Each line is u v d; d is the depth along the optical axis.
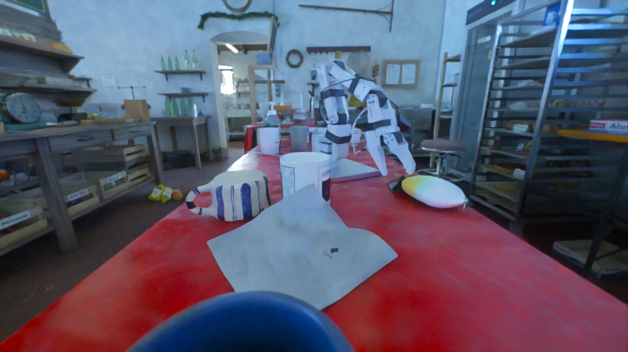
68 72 2.303
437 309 0.200
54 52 2.025
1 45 1.784
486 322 0.188
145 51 3.735
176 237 0.319
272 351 0.106
